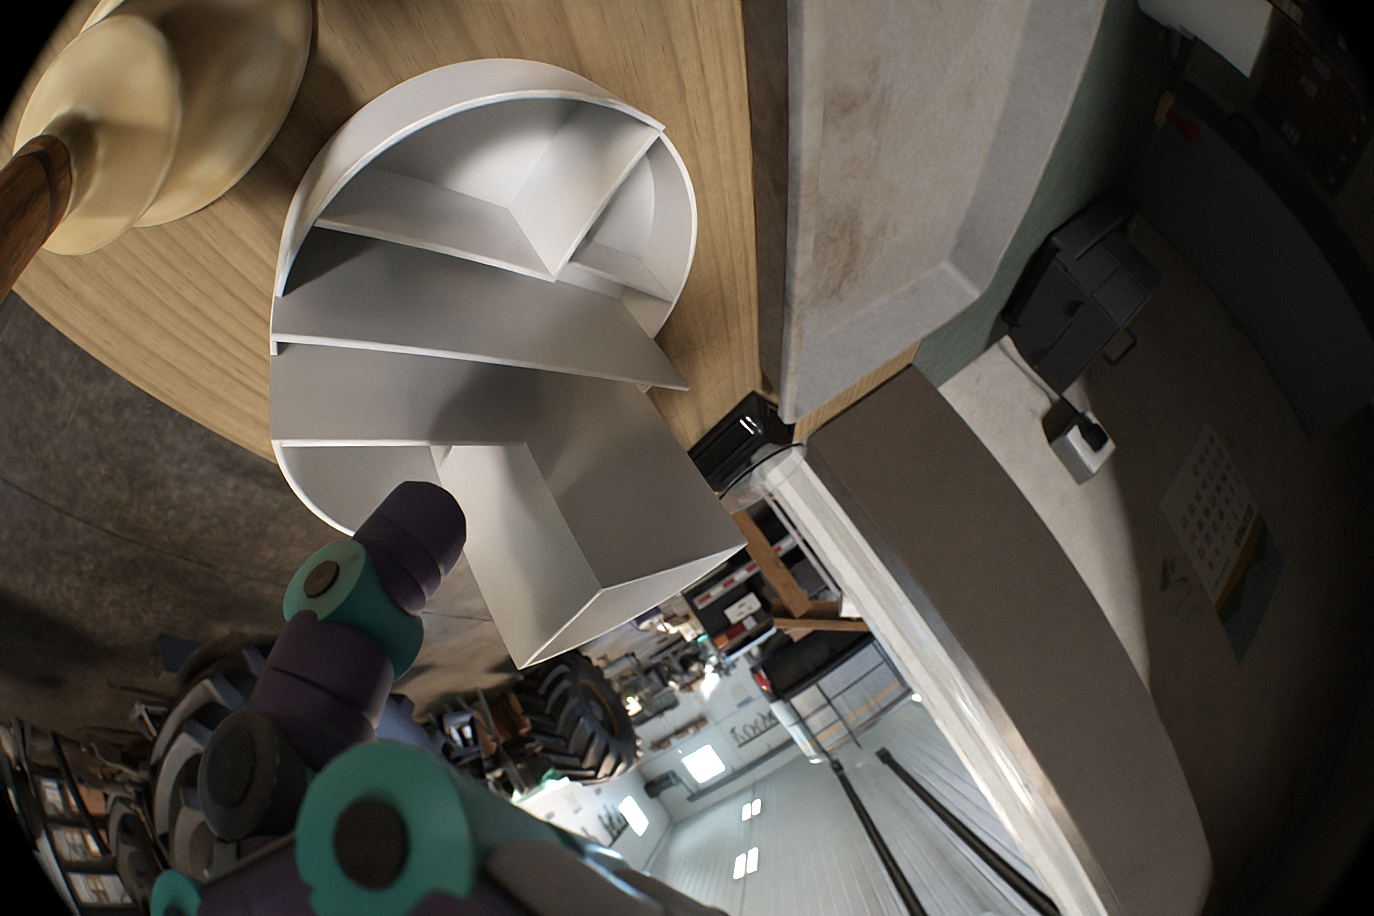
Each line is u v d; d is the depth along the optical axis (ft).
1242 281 2.012
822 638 17.594
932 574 1.477
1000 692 1.291
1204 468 1.993
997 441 2.321
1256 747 1.175
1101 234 1.418
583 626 0.503
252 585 4.478
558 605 0.389
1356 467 1.421
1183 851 0.763
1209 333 2.305
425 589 0.193
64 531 1.611
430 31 0.244
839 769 33.634
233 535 3.737
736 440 1.200
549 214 0.395
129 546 2.531
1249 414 2.017
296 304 0.247
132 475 2.247
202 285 0.264
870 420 1.703
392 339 0.298
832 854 21.918
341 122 0.261
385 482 0.447
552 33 0.306
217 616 4.297
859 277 0.966
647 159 0.483
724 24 0.374
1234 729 1.324
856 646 17.190
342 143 0.238
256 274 0.305
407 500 0.198
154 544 2.838
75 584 1.899
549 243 0.393
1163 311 2.435
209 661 4.723
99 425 1.707
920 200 0.833
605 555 0.382
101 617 2.425
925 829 18.600
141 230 0.173
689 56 0.394
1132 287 1.316
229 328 0.318
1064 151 0.985
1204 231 2.179
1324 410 1.474
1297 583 1.467
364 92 0.253
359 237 0.343
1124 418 2.230
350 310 0.283
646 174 0.501
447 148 0.344
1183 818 0.845
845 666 17.063
